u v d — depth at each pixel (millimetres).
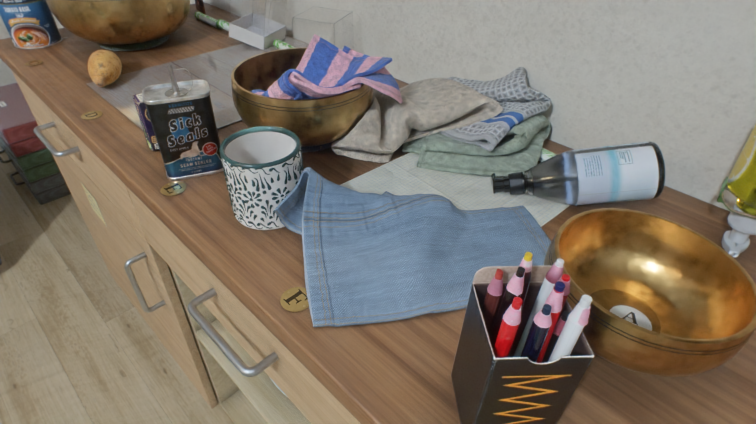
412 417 342
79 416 1148
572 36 597
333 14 900
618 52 567
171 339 1044
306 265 457
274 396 798
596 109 616
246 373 474
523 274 267
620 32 556
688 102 537
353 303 422
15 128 1623
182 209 530
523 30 641
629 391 362
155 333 1221
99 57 760
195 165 573
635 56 555
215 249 479
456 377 351
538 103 624
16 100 1781
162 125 528
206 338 888
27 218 1742
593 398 357
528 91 621
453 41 730
